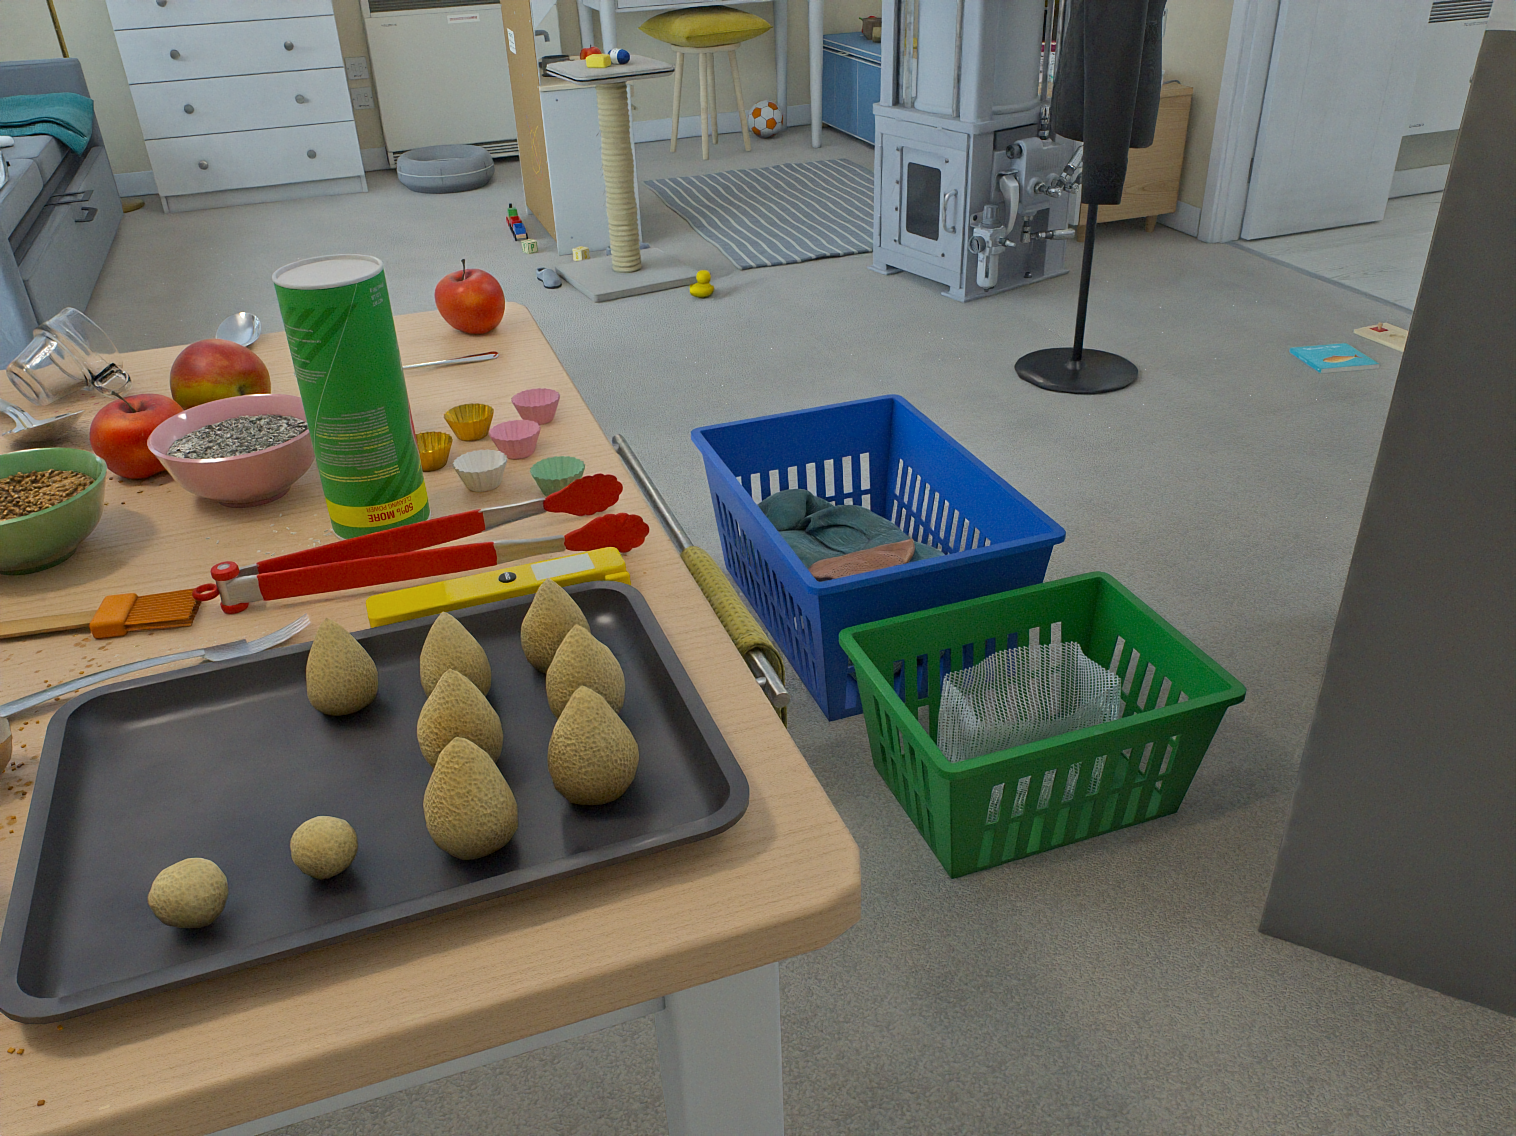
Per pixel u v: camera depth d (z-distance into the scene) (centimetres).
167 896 50.3
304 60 464.7
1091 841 160.3
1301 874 139.2
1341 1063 130.1
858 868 54.2
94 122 443.0
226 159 471.7
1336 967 141.1
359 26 502.7
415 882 54.0
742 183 483.6
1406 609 119.2
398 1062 48.1
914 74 471.2
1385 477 114.4
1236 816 163.4
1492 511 111.2
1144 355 309.8
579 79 334.4
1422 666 121.1
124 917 52.8
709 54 529.3
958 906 151.3
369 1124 127.9
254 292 382.8
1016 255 365.2
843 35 555.8
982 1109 126.9
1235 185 383.2
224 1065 46.2
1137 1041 133.4
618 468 90.2
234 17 450.5
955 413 282.4
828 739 180.6
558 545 77.4
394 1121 128.1
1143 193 392.8
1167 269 370.6
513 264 399.5
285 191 487.0
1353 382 290.0
